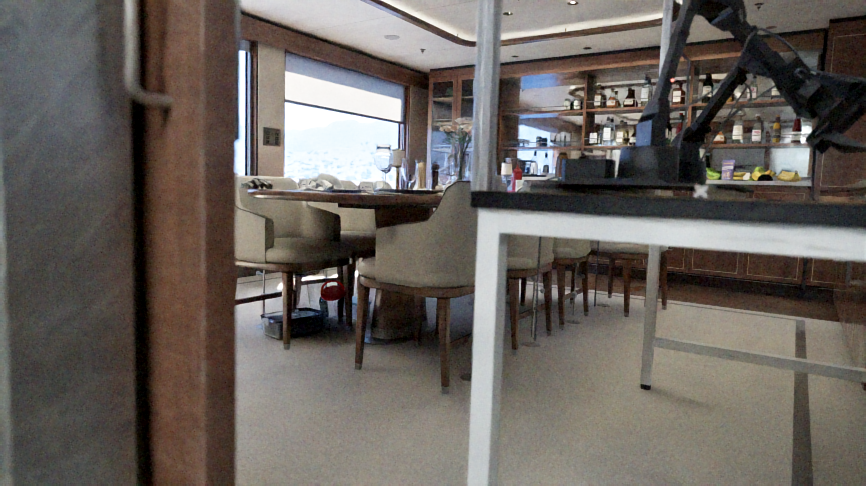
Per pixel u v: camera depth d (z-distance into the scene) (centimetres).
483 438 92.2
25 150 46.1
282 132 494.3
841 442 178.5
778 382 234.7
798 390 225.7
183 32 51.1
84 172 50.1
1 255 45.5
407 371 233.7
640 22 425.3
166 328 55.5
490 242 89.4
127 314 54.3
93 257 51.3
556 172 563.3
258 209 291.4
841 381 238.6
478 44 87.4
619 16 424.8
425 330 299.2
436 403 200.1
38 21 46.2
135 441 56.0
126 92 52.6
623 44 504.5
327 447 164.0
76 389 50.9
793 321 352.3
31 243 47.0
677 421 191.0
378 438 170.9
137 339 60.3
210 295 52.4
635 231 77.3
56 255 48.7
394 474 149.9
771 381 235.7
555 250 309.9
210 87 50.7
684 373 242.7
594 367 247.0
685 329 322.3
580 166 127.3
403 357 252.6
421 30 480.4
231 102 52.7
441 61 596.3
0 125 44.6
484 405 91.8
